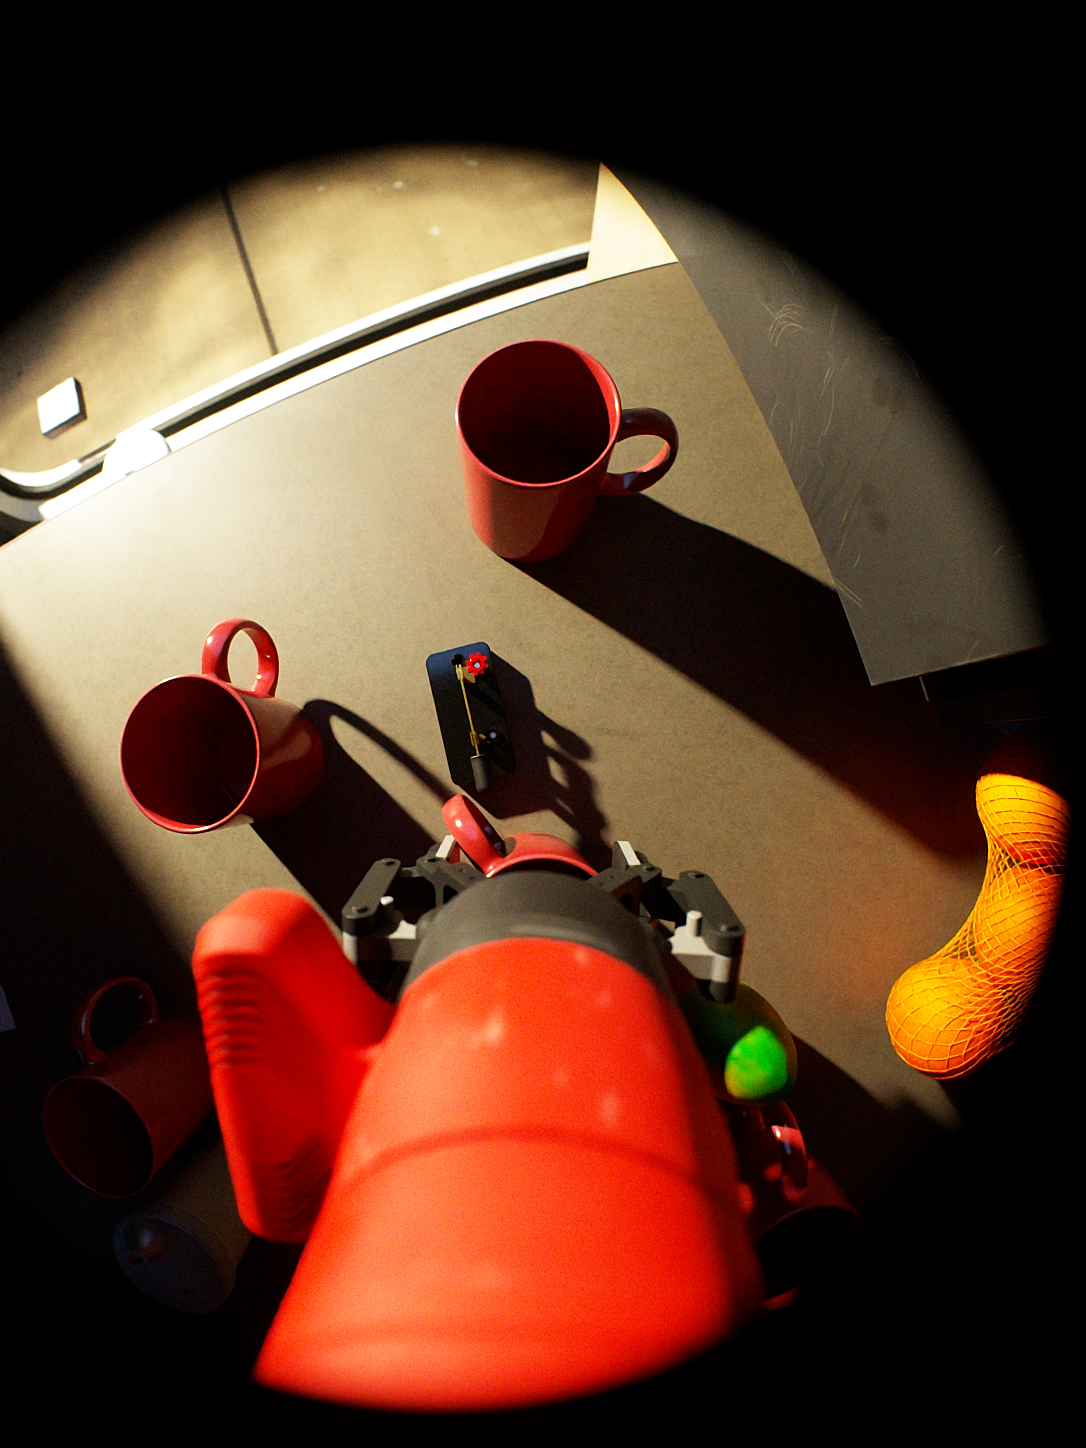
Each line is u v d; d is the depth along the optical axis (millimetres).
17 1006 395
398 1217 61
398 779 359
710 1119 83
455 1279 51
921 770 322
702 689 337
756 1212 255
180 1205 280
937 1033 263
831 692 328
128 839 381
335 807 364
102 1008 386
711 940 172
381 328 552
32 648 389
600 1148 67
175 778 320
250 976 108
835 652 327
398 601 358
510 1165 64
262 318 1016
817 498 253
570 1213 57
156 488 377
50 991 391
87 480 601
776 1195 256
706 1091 90
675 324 335
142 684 379
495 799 352
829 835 329
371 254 985
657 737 341
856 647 326
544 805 349
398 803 359
